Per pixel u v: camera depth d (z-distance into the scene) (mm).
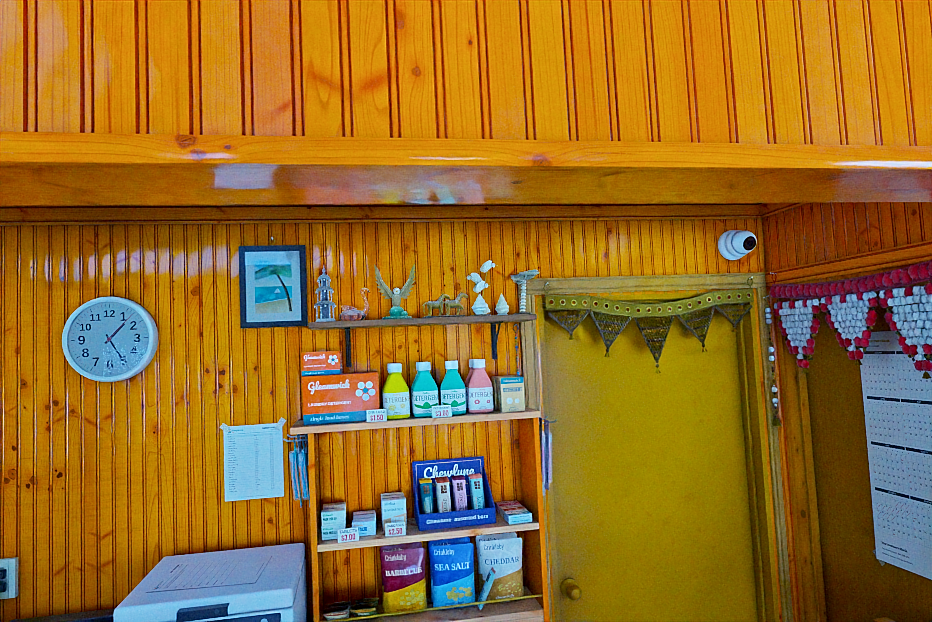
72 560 1869
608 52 624
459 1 599
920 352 1700
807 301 2101
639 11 633
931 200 861
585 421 2283
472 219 2167
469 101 593
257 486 1979
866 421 2024
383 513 1924
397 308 2010
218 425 1974
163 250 1983
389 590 1908
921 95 689
